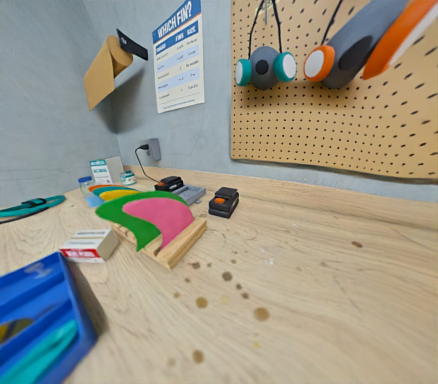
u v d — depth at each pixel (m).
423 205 0.241
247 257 0.236
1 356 0.101
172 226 0.239
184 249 0.240
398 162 0.236
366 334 0.106
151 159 0.656
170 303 0.157
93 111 0.649
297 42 0.242
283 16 0.232
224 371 0.089
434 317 0.123
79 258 0.195
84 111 0.601
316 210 0.390
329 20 0.208
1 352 0.100
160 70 0.477
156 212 0.198
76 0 0.507
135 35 0.453
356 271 0.172
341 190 0.335
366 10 0.161
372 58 0.166
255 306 0.153
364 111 0.236
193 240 0.265
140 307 0.147
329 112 0.282
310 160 0.355
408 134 0.215
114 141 0.833
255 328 0.126
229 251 0.252
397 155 0.233
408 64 0.192
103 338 0.107
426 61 0.187
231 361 0.096
